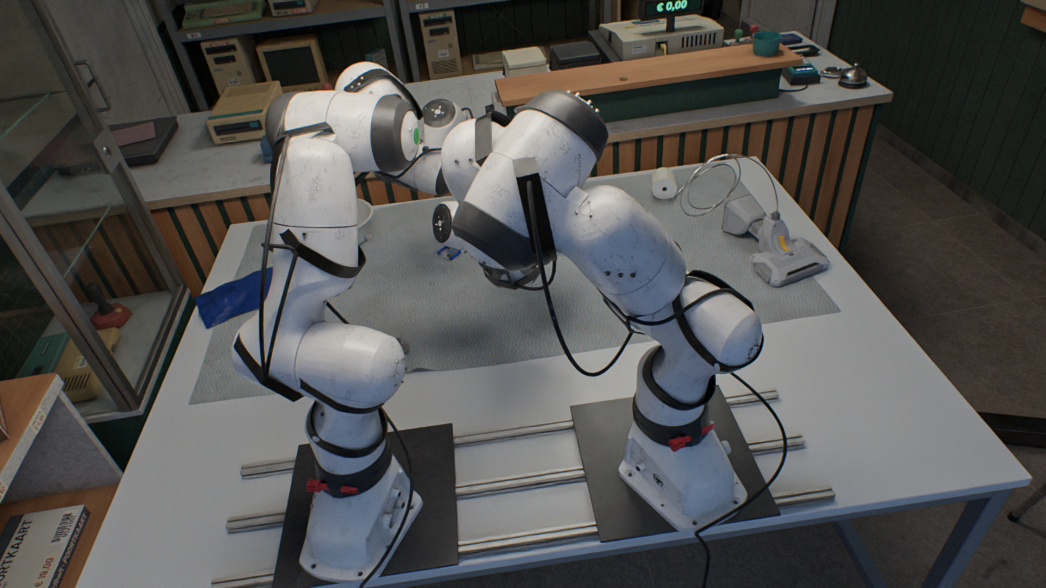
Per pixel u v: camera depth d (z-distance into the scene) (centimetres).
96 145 168.1
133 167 214.0
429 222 190.8
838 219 243.1
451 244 117.6
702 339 89.1
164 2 312.5
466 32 380.8
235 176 203.1
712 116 208.8
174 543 115.6
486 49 388.2
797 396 129.9
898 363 134.5
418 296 164.3
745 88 211.6
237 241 191.4
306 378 90.2
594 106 207.5
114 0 292.8
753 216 165.6
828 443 120.8
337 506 104.2
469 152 80.4
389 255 179.4
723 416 124.2
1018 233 296.8
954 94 322.3
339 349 89.2
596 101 206.6
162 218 202.5
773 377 134.3
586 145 74.5
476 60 366.1
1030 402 227.6
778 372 135.2
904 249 299.3
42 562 148.5
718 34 221.7
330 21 328.6
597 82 198.5
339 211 87.4
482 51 385.9
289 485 123.2
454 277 169.2
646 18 217.6
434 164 129.9
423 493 116.3
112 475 166.4
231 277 177.5
